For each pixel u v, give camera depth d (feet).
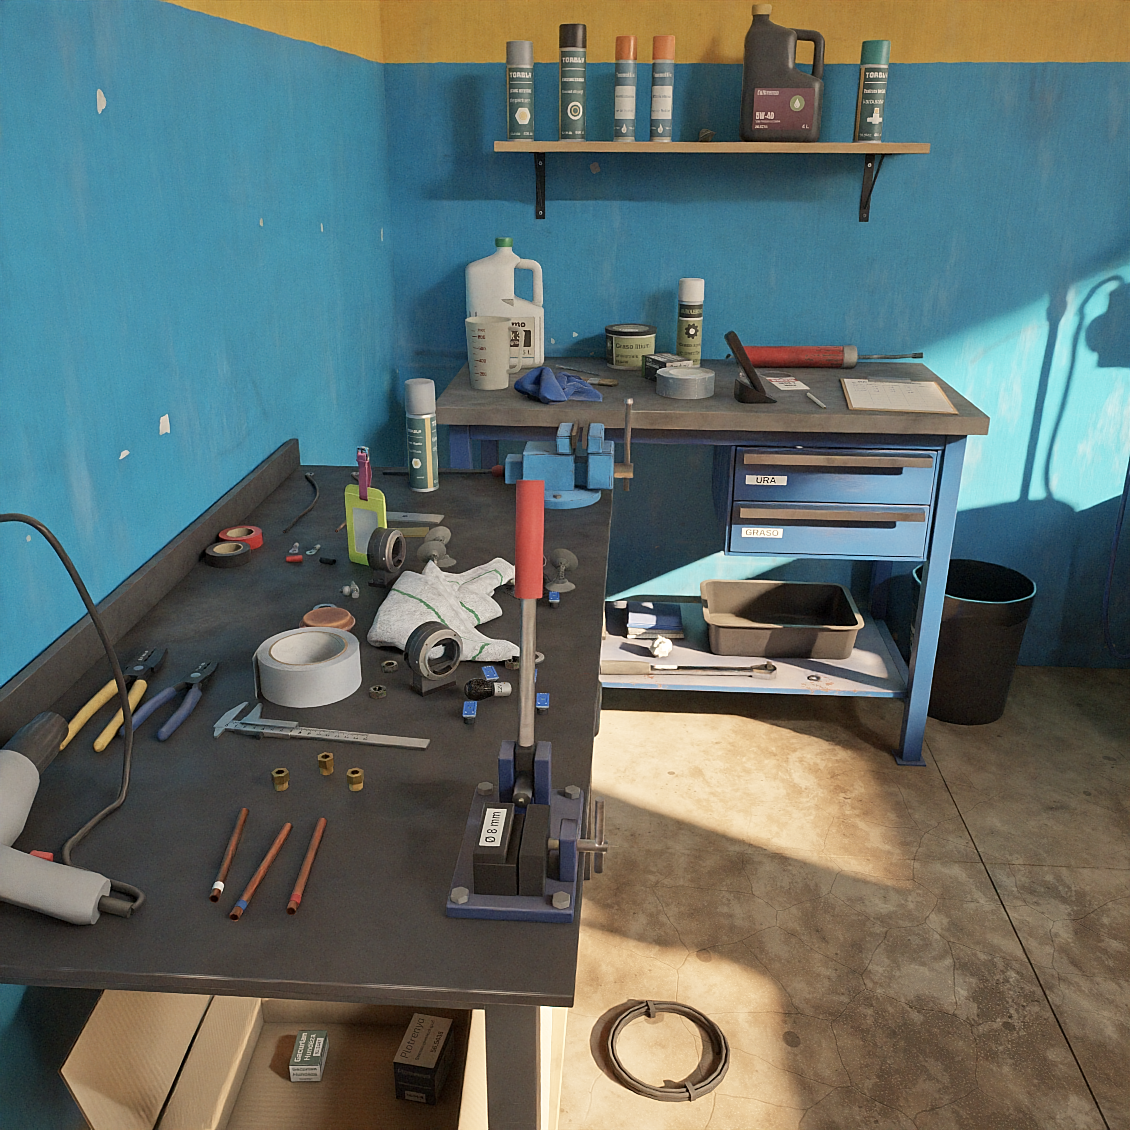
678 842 7.719
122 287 4.420
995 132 8.647
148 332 4.669
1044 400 9.397
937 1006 6.271
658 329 9.400
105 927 2.745
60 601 4.006
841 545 8.065
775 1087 5.732
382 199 8.869
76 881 2.746
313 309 7.053
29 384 3.760
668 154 8.874
